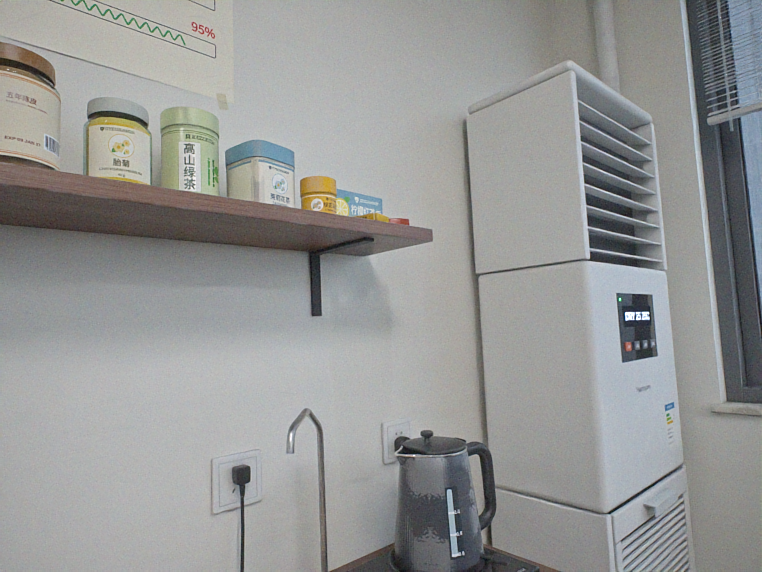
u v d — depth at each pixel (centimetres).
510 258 117.1
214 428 79.6
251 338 85.4
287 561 86.1
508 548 115.7
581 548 102.5
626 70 150.6
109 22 74.5
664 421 123.9
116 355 71.1
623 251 133.9
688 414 135.9
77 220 62.8
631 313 115.9
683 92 138.7
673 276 139.5
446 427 116.7
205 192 69.8
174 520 74.3
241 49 89.3
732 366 133.1
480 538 83.5
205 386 79.3
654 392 121.3
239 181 74.4
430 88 124.4
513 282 116.4
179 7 82.1
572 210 105.8
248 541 81.7
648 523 111.8
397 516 85.2
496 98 121.4
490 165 122.1
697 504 133.8
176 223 66.8
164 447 74.3
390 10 117.1
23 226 64.7
